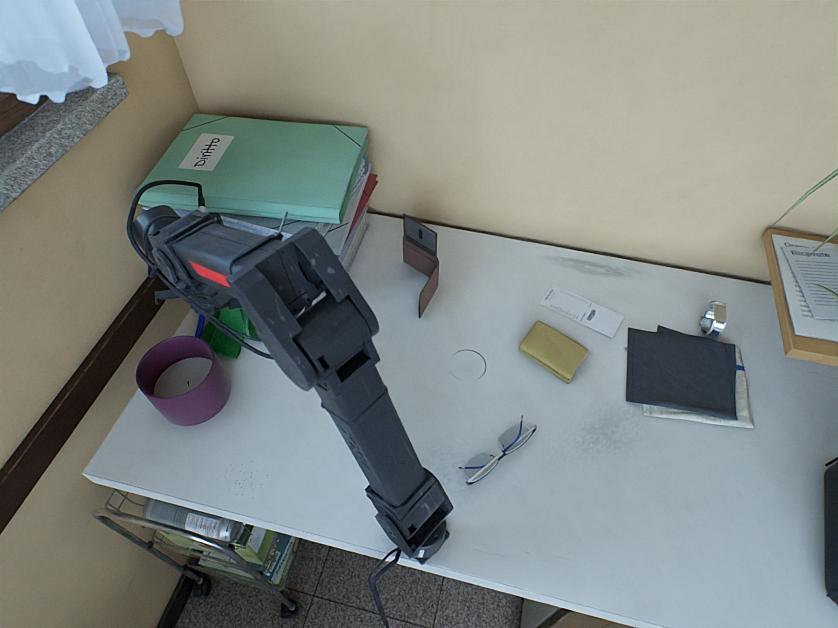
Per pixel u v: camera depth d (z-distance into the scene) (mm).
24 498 775
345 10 801
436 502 628
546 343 883
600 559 701
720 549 712
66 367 823
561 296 971
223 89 964
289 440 794
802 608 671
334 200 809
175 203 819
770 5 670
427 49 818
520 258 1028
